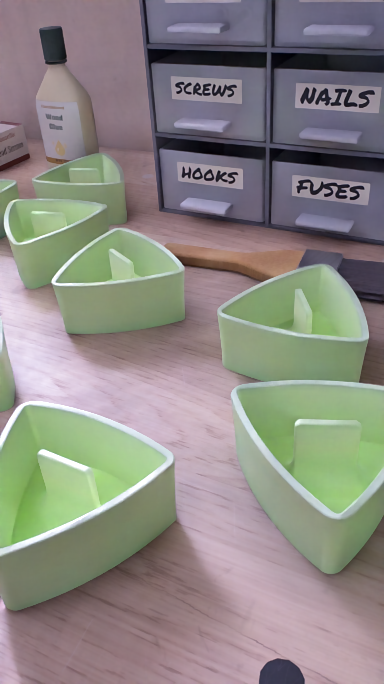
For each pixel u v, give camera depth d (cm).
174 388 40.6
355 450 31.1
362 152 51.3
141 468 31.6
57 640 27.0
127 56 74.7
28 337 46.5
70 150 68.7
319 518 26.7
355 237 55.8
